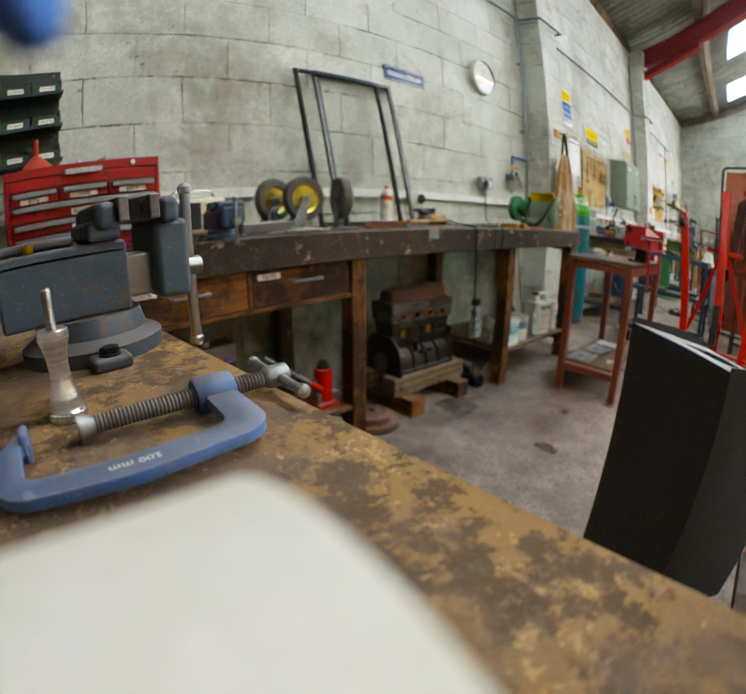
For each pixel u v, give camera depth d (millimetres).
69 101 1405
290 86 1996
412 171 2667
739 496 870
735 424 779
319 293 1700
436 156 2762
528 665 118
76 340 390
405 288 2362
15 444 227
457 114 2776
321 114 2044
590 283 4966
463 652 126
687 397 887
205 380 284
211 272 1360
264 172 2071
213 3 1582
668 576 945
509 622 135
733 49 5079
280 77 1945
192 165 1844
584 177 4218
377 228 1868
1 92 1141
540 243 2580
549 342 3653
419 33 2358
